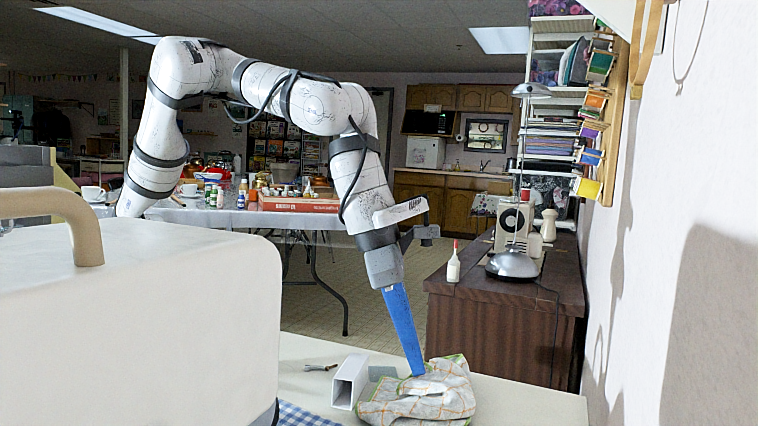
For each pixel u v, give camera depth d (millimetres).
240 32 5485
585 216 1840
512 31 4716
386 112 7521
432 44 5457
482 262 1547
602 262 974
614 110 884
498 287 1258
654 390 404
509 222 1433
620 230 744
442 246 6098
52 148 1800
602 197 923
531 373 1202
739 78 279
